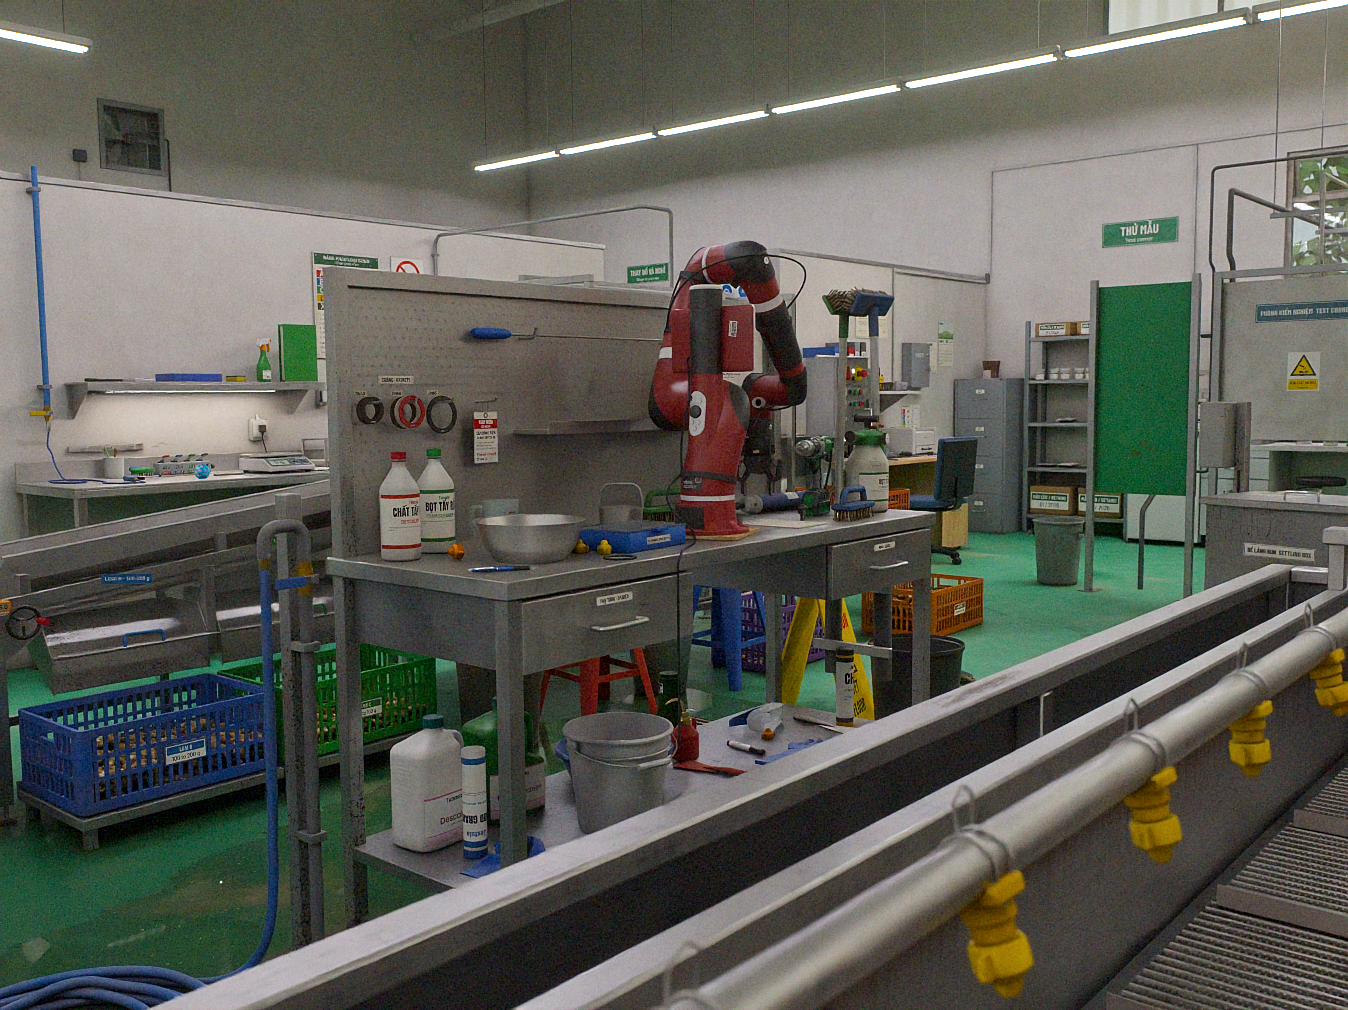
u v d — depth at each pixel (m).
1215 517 4.642
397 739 4.075
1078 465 10.419
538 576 2.424
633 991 0.854
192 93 11.525
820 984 0.545
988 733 1.699
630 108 13.623
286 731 2.555
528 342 3.146
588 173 14.112
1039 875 1.388
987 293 11.033
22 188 5.513
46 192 5.592
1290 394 6.659
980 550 9.399
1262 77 9.431
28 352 5.568
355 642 2.760
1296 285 6.599
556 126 14.389
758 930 0.965
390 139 13.236
